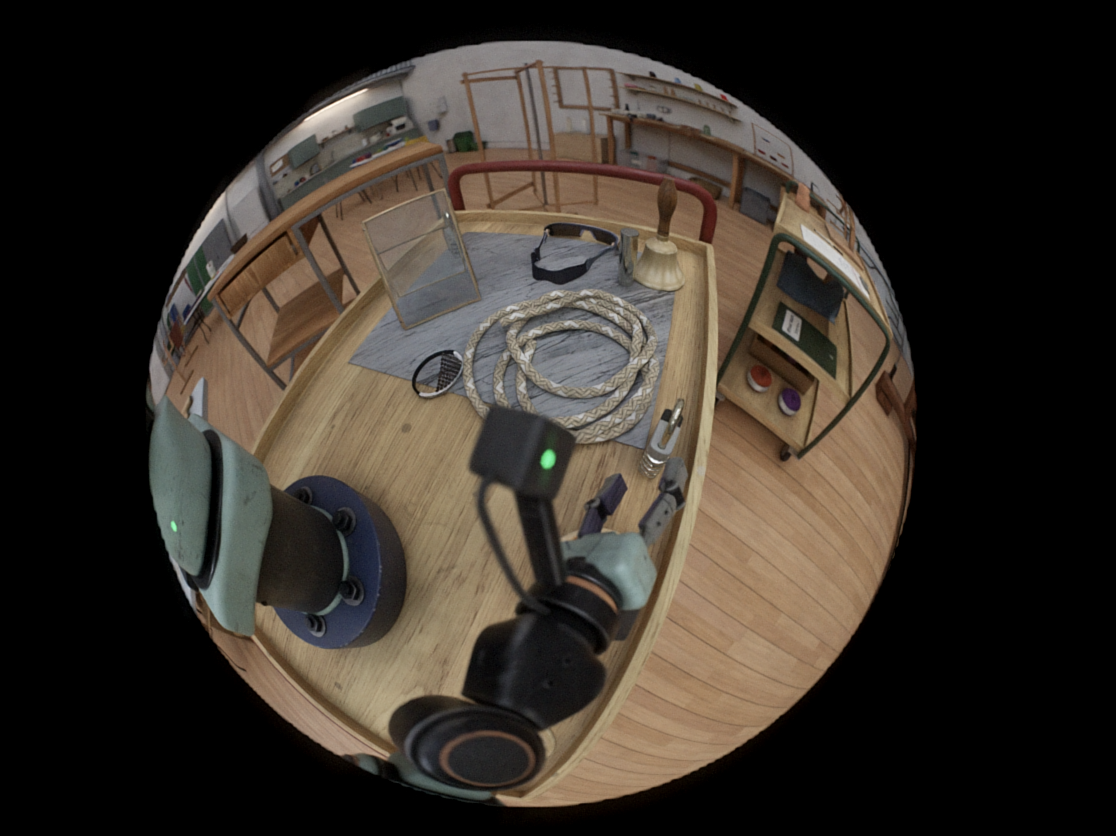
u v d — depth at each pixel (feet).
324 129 9.014
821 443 3.555
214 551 0.279
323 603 0.615
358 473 1.020
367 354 1.291
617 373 1.026
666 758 1.676
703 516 3.427
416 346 1.268
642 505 0.875
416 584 0.824
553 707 0.255
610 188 8.225
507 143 12.715
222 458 0.373
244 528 0.360
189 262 5.795
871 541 2.398
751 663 2.301
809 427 3.200
